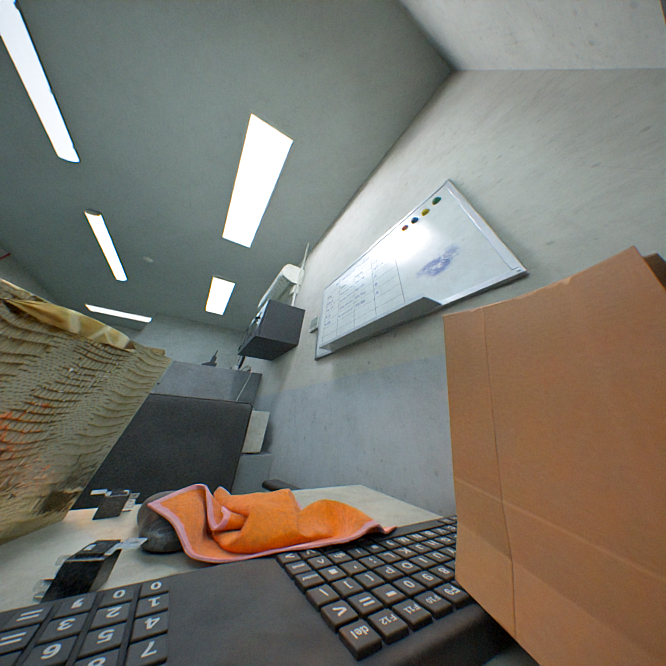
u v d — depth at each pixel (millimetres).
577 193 367
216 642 106
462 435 187
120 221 2054
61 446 225
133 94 1229
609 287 138
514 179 488
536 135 488
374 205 1197
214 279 2784
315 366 953
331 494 377
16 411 186
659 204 281
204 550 194
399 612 123
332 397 734
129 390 298
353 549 190
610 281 138
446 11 675
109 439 280
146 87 1200
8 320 173
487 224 480
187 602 130
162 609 121
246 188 1663
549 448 134
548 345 159
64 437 226
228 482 710
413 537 216
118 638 103
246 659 98
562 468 125
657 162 300
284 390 1152
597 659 92
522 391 161
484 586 134
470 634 118
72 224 2117
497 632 125
